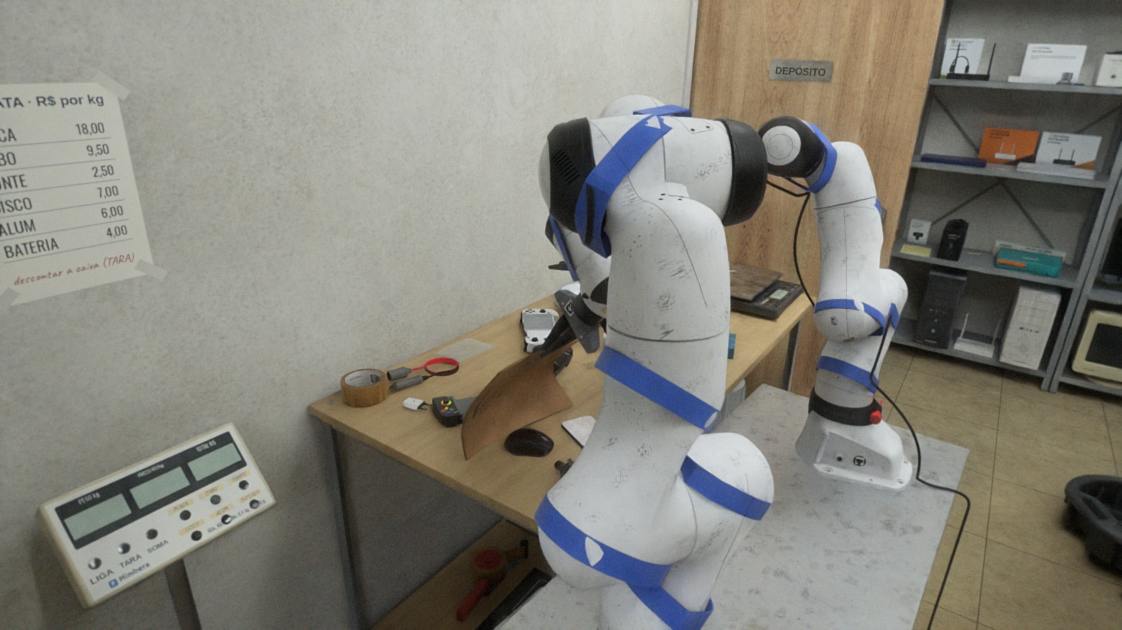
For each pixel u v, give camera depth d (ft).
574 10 5.872
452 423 4.141
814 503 3.807
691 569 2.059
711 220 1.707
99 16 2.920
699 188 1.871
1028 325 10.658
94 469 3.357
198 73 3.340
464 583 5.848
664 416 1.776
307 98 3.891
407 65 4.457
